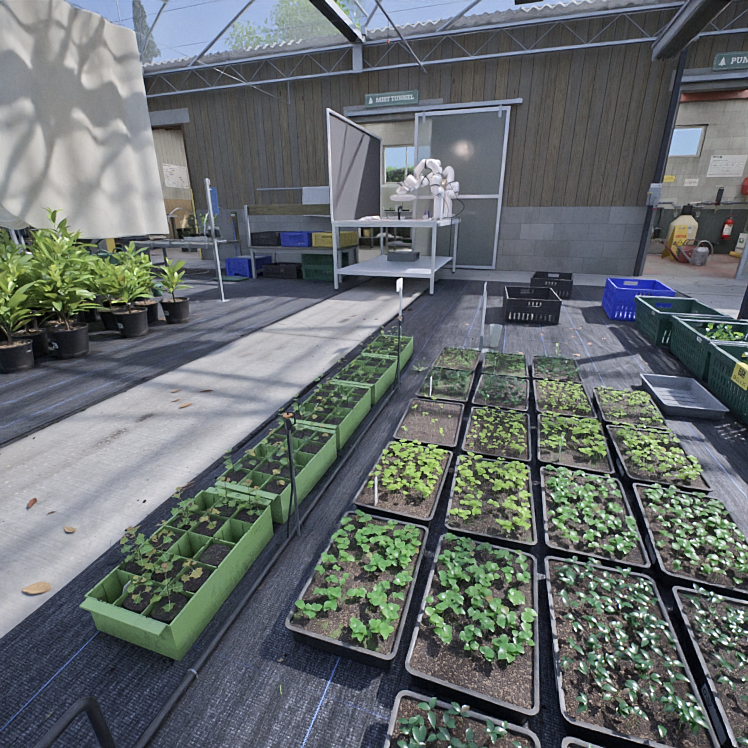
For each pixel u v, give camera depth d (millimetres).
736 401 1751
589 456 1358
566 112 5258
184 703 722
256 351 2586
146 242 5767
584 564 921
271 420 1717
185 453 1487
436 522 1149
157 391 2009
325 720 698
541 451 1398
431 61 5194
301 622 816
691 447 1506
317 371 2254
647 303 3069
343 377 1923
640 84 4928
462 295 4301
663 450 1345
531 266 6031
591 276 5571
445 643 775
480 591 851
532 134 5459
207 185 3695
